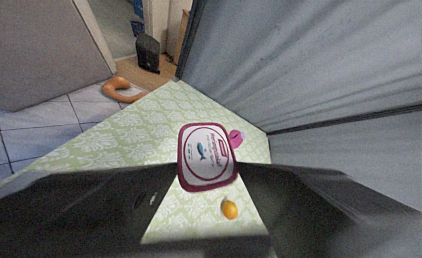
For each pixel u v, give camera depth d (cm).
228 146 12.3
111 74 103.6
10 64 48.7
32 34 48.5
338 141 53.5
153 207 5.9
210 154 11.2
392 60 29.1
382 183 36.4
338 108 51.0
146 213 5.2
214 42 34.4
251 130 77.5
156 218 24.8
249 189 7.8
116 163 24.8
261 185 6.0
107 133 26.3
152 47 112.4
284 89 47.3
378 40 27.0
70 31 58.3
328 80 38.2
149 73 133.5
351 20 24.6
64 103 74.6
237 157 53.4
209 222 31.5
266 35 30.2
